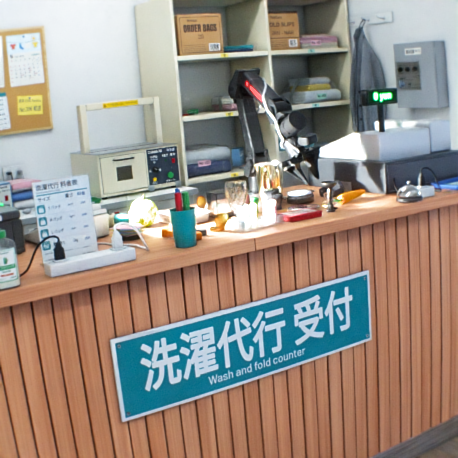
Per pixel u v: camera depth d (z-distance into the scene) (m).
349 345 2.228
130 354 1.832
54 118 3.965
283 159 4.364
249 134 2.583
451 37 3.822
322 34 4.483
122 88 4.161
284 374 2.119
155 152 3.774
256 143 2.587
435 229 2.393
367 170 2.517
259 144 2.592
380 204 2.285
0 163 3.829
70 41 3.957
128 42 4.145
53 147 3.982
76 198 1.856
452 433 2.592
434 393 2.492
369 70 4.237
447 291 2.460
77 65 3.998
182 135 3.920
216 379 1.979
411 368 2.410
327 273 2.160
